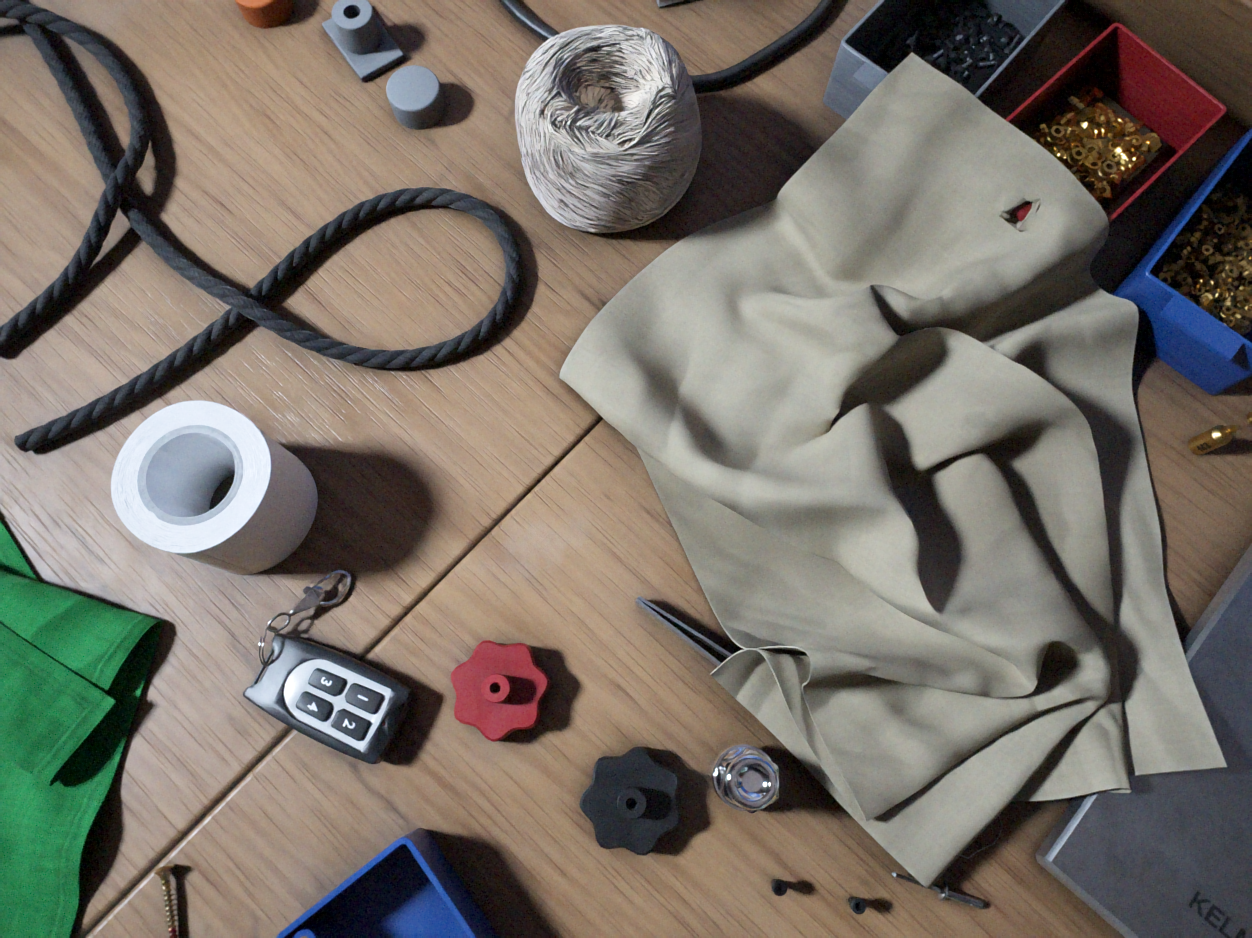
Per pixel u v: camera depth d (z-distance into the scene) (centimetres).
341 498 36.7
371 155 41.0
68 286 38.4
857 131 37.7
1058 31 43.2
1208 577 36.3
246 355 38.3
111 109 41.4
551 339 38.7
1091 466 35.6
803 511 33.7
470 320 38.9
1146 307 37.0
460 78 42.1
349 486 36.9
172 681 34.7
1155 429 37.9
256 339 38.5
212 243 39.7
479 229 40.0
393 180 40.6
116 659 33.9
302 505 35.1
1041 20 41.7
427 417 37.7
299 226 40.0
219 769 33.9
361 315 38.9
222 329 37.8
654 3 43.4
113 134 41.1
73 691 33.4
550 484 37.0
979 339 38.7
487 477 37.0
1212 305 38.1
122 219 40.0
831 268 38.7
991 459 37.1
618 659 35.2
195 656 35.0
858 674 33.2
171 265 38.4
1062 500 36.2
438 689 34.8
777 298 37.1
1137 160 39.6
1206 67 41.0
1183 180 41.1
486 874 33.1
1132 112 41.1
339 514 36.6
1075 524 35.9
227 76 42.0
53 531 36.2
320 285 39.2
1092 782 32.2
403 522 36.5
